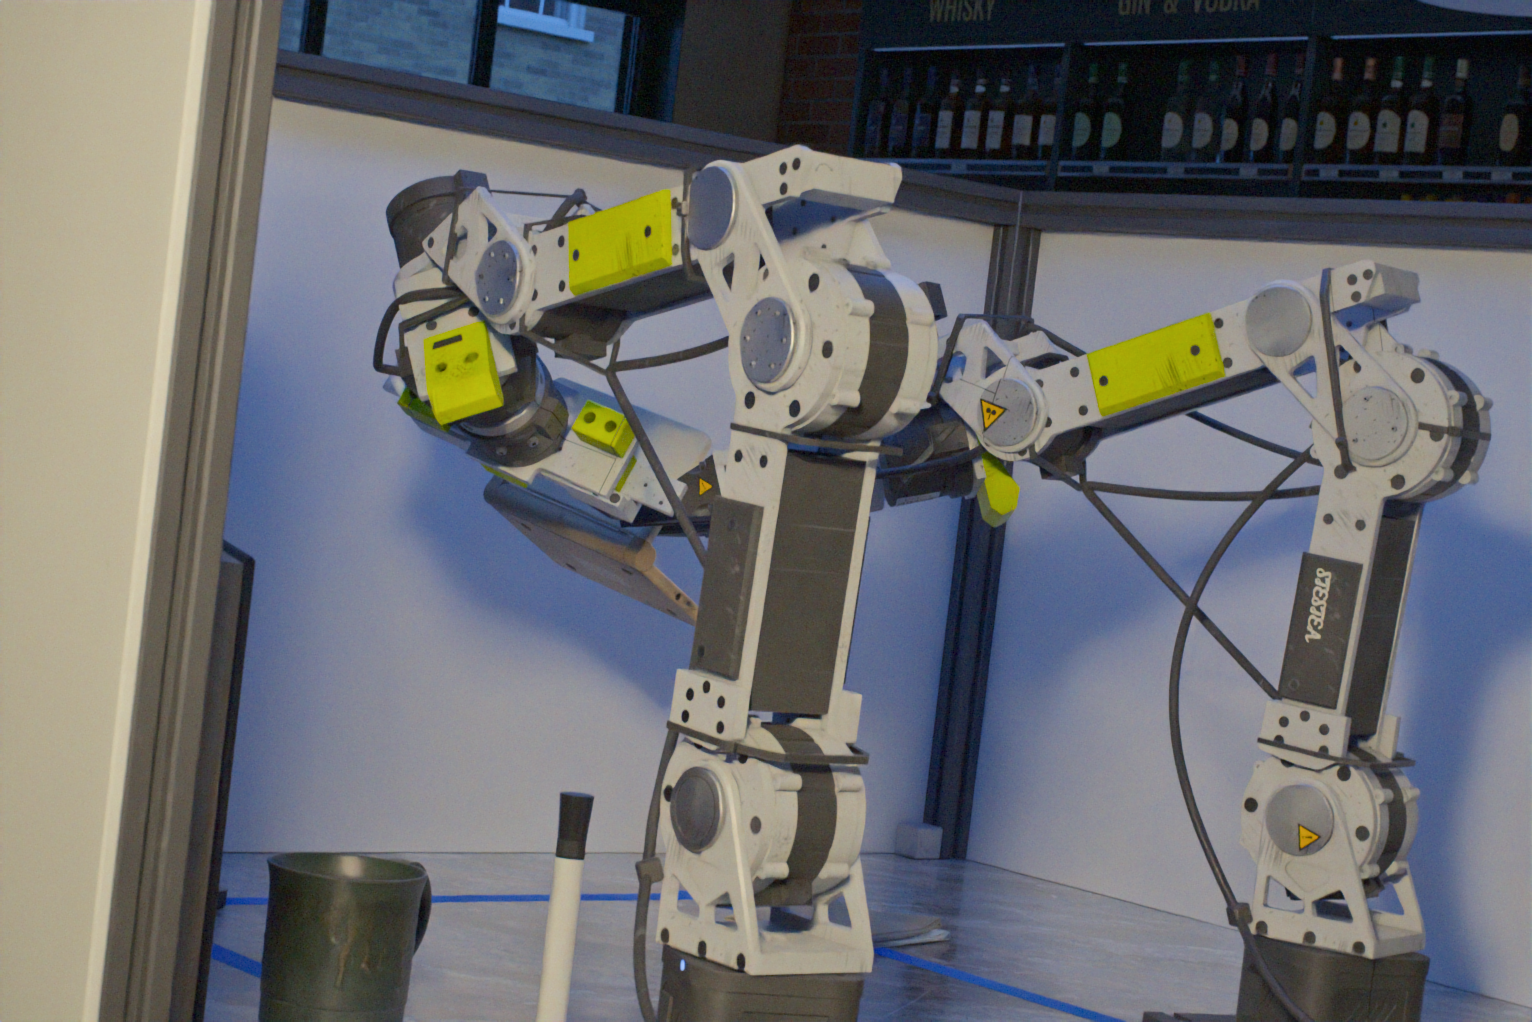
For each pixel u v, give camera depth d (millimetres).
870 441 1535
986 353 1918
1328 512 1789
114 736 1136
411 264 1761
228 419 1152
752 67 10699
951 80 10077
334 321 2267
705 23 10557
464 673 2370
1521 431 2280
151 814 1155
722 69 10620
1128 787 2549
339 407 2277
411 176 2296
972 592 2660
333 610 2291
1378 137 8347
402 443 2314
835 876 1521
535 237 1673
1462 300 2328
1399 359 1768
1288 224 2422
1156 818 2524
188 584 1152
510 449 1817
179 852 1157
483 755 2389
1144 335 1855
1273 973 1790
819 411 1487
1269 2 8657
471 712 2378
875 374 1489
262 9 1144
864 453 1538
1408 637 2345
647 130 2391
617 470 1828
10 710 1198
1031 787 2633
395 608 2325
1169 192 9299
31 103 1220
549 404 1797
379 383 2296
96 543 1156
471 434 1800
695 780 1515
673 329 2464
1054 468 1915
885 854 2657
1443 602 2322
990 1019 1949
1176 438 2536
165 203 1134
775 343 1491
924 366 1506
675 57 10519
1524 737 2260
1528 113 8004
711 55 10586
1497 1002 2248
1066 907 2470
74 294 1182
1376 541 1777
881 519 2624
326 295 2260
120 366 1151
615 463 1830
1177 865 2503
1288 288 1797
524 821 2419
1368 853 1769
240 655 1516
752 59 10696
